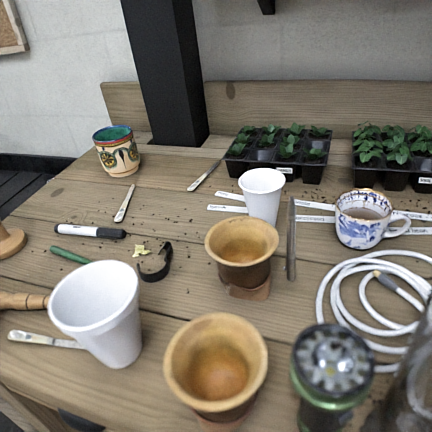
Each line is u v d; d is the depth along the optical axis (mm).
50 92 1038
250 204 527
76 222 654
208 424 332
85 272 397
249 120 838
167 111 830
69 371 413
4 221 685
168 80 781
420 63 683
